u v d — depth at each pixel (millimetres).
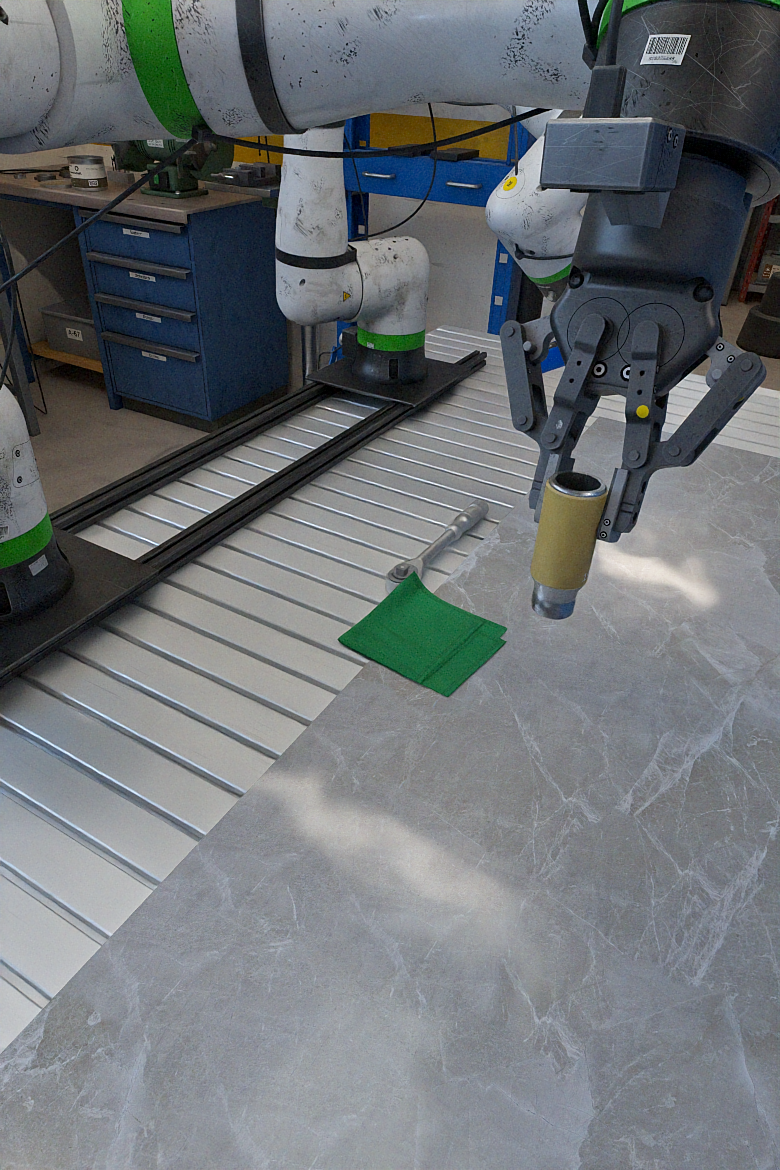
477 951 585
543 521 391
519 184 981
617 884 637
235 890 620
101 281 3010
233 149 2794
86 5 460
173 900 611
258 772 723
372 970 570
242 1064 514
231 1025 534
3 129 454
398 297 1390
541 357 405
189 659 852
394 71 486
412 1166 471
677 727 791
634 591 992
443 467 1275
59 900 610
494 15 451
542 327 400
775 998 564
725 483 1261
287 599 962
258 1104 495
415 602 945
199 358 2955
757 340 4302
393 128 2749
